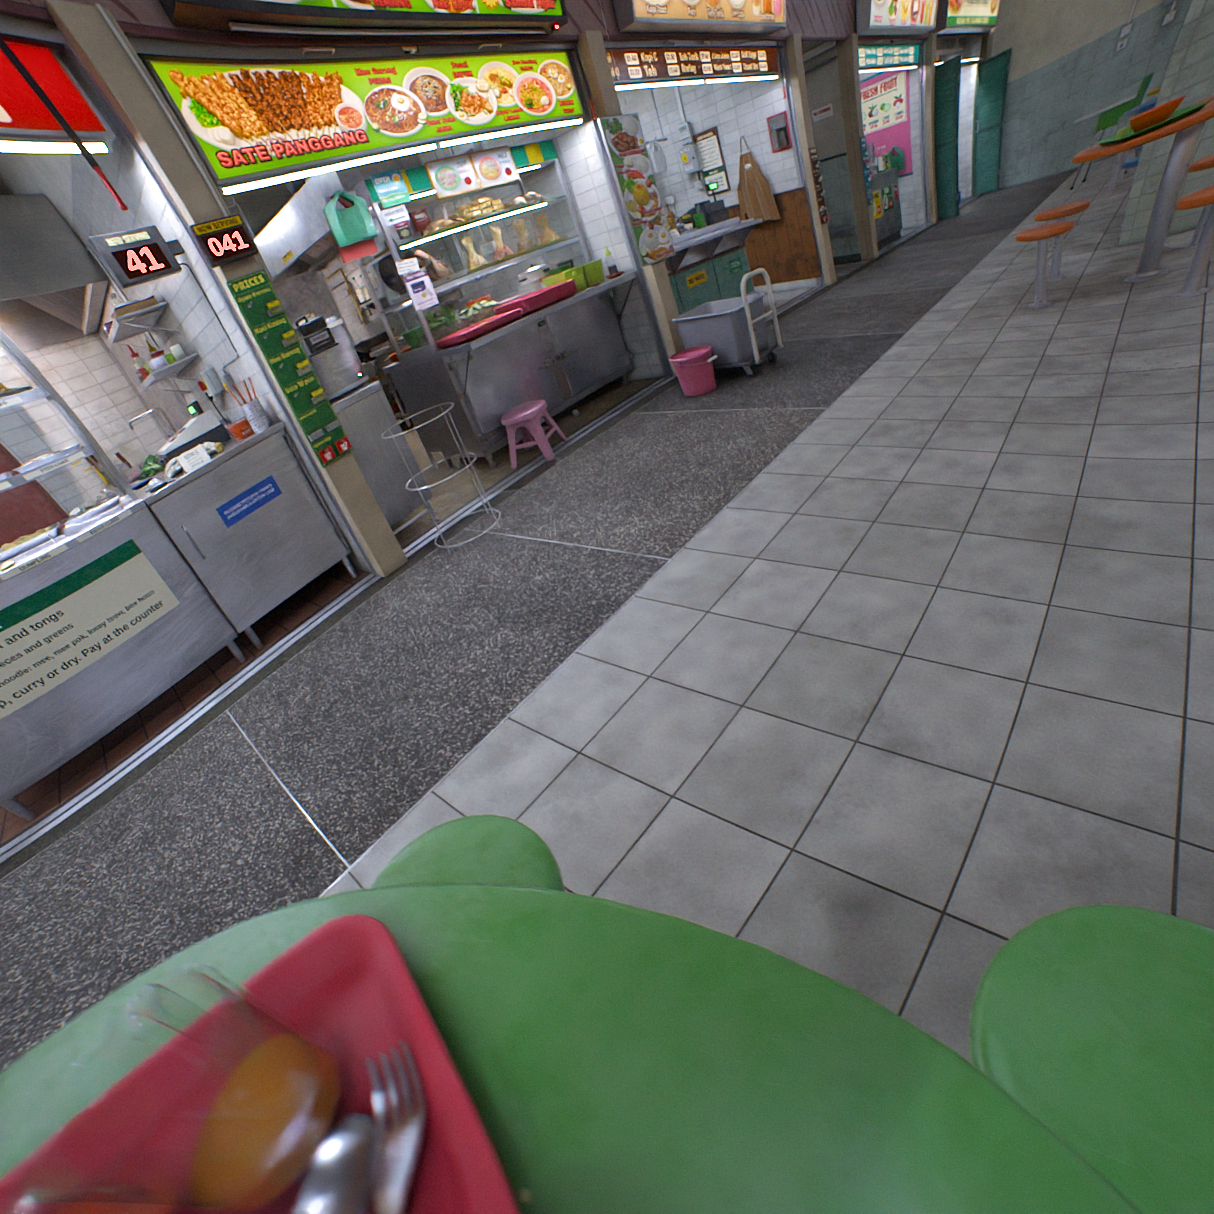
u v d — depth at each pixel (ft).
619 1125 0.785
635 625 6.181
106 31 5.680
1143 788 3.117
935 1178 0.646
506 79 9.441
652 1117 0.782
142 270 6.738
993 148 29.738
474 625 7.207
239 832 5.371
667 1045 0.862
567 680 5.794
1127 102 20.999
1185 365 7.078
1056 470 6.040
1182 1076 1.292
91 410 14.141
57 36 5.664
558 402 12.891
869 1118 0.705
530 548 8.465
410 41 7.893
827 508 6.879
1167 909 2.632
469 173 10.401
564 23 9.264
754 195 18.073
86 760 7.693
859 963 2.941
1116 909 1.564
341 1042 0.985
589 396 14.734
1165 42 25.265
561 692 5.675
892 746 4.018
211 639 8.086
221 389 9.279
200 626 7.940
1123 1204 0.604
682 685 5.239
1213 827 2.847
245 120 6.906
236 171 6.942
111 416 14.486
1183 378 6.816
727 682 5.092
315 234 15.034
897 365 10.246
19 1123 1.077
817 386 10.455
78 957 4.623
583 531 8.372
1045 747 3.560
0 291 9.304
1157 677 3.650
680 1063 0.834
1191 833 2.855
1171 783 3.085
